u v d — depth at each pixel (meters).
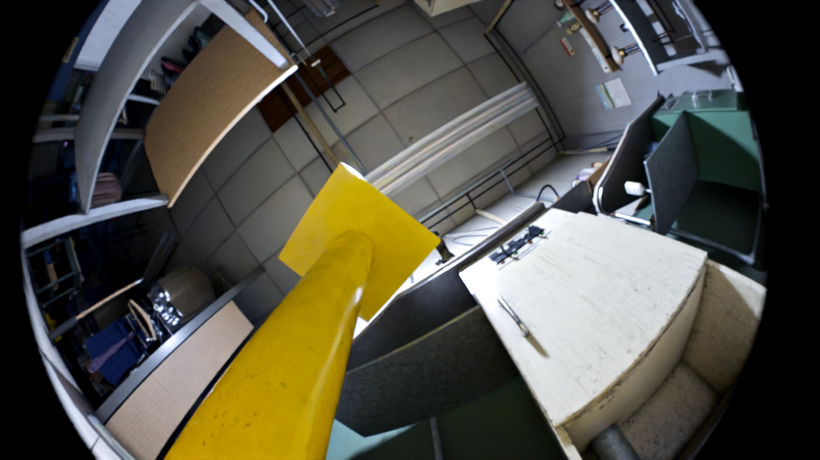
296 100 2.257
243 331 1.971
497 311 0.479
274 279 2.892
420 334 0.865
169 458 0.051
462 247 2.159
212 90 0.631
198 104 0.640
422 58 2.251
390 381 0.590
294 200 2.637
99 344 0.634
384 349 0.882
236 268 2.845
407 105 2.391
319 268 0.448
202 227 2.695
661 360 0.176
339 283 0.411
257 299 2.965
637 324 0.206
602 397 0.178
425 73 2.305
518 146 2.508
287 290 2.926
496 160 2.557
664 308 0.177
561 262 0.461
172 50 0.664
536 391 0.257
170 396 0.838
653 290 0.217
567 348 0.282
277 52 0.523
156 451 0.401
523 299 0.455
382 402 0.615
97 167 0.246
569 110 1.976
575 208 0.768
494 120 2.017
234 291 2.149
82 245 2.042
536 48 1.745
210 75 0.612
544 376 0.270
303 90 2.414
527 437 0.478
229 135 2.419
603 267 0.351
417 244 0.792
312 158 2.545
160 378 0.855
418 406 0.622
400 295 0.842
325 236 0.785
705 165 0.354
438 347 0.560
